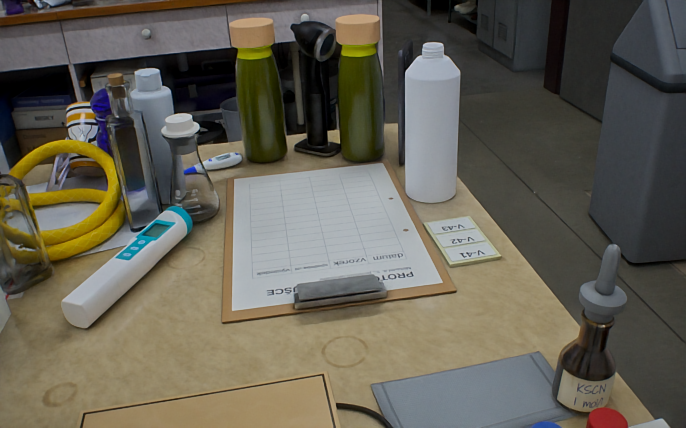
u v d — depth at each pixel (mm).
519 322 559
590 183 2567
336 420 387
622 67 1961
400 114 830
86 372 524
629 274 1986
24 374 523
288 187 815
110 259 627
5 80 2943
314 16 2379
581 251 2118
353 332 557
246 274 640
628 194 1993
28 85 2976
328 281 617
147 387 505
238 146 958
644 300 1863
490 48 4320
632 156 1949
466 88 3750
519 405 469
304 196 790
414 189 767
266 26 810
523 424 453
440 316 572
